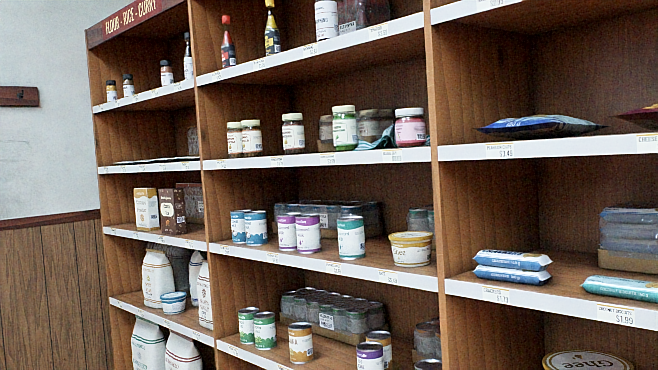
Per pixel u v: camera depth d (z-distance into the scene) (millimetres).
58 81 2803
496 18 1300
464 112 1338
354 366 1754
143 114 3007
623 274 1223
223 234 2120
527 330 1529
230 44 1957
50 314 2782
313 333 2100
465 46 1340
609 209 1267
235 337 2112
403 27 1313
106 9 2957
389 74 1929
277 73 1954
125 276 2946
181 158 2301
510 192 1471
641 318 979
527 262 1178
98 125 2853
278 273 2287
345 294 2194
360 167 2072
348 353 1870
